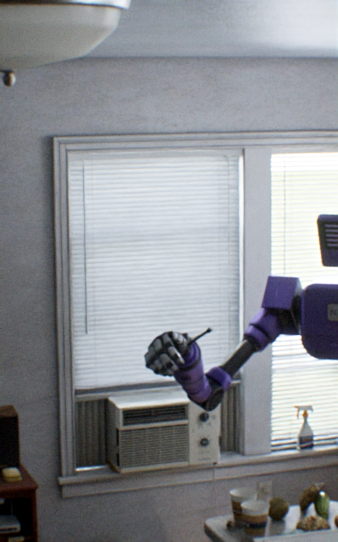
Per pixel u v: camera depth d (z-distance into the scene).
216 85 5.464
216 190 5.563
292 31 2.957
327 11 2.154
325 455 5.883
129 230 5.450
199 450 5.540
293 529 3.879
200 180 5.525
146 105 5.372
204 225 5.565
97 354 5.486
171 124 5.421
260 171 5.579
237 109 5.512
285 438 5.840
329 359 5.098
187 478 5.668
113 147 5.337
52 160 5.270
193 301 5.598
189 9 2.094
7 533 4.956
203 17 2.343
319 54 5.116
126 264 5.468
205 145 5.474
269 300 5.139
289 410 5.836
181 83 5.410
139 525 5.638
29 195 5.258
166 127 5.416
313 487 4.088
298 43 3.795
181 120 5.434
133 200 5.438
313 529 3.884
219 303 5.642
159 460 5.505
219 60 5.452
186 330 5.605
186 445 5.524
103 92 5.301
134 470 5.451
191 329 5.614
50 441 5.442
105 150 5.326
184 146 5.447
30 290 5.318
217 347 5.665
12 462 5.080
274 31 2.958
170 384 5.608
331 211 5.754
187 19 2.409
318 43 3.791
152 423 5.448
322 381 5.868
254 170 5.569
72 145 5.276
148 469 5.472
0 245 5.247
